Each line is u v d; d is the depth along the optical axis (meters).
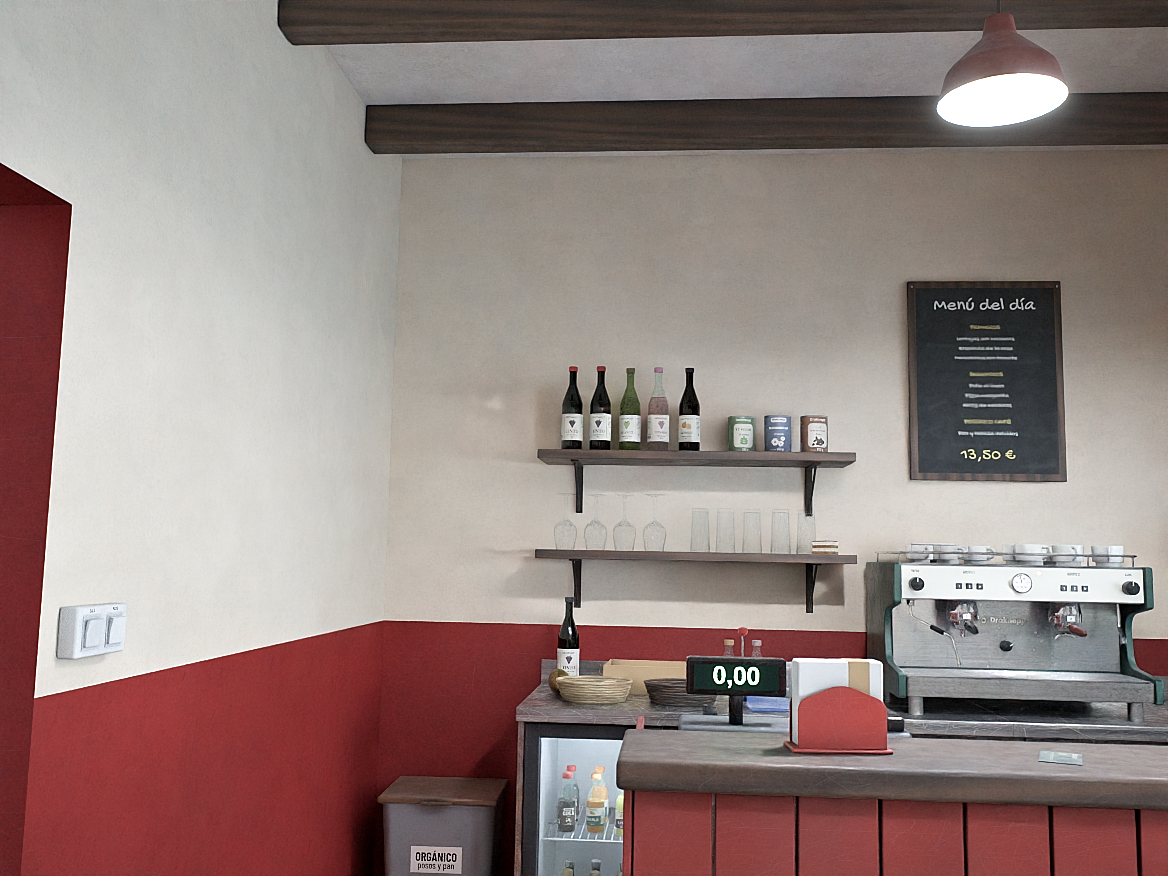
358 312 3.387
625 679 3.253
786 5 2.568
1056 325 3.619
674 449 3.701
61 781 1.761
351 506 3.332
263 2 2.588
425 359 3.811
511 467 3.740
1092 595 3.063
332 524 3.148
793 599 3.609
